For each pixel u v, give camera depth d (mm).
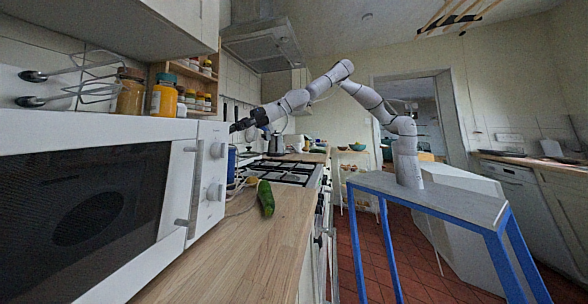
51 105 316
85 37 503
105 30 461
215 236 388
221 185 384
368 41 2478
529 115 2084
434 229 1776
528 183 1713
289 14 1885
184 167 329
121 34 473
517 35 2209
